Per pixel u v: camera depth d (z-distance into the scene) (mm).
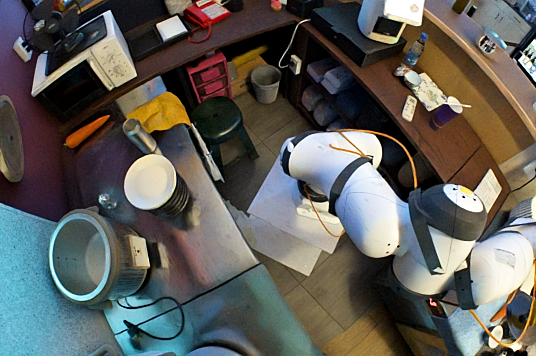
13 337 236
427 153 890
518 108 643
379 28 912
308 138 539
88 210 549
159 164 641
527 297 402
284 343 638
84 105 911
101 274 631
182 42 1092
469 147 913
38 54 820
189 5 1157
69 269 540
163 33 1068
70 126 912
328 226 849
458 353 617
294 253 1492
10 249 372
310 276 1451
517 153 753
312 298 1399
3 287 289
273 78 1835
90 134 870
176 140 881
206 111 1324
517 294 421
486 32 713
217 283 704
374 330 1309
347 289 1419
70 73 734
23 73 659
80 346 428
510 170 823
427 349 914
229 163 1566
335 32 1004
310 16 1192
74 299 455
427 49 978
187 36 1091
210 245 747
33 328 312
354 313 1359
